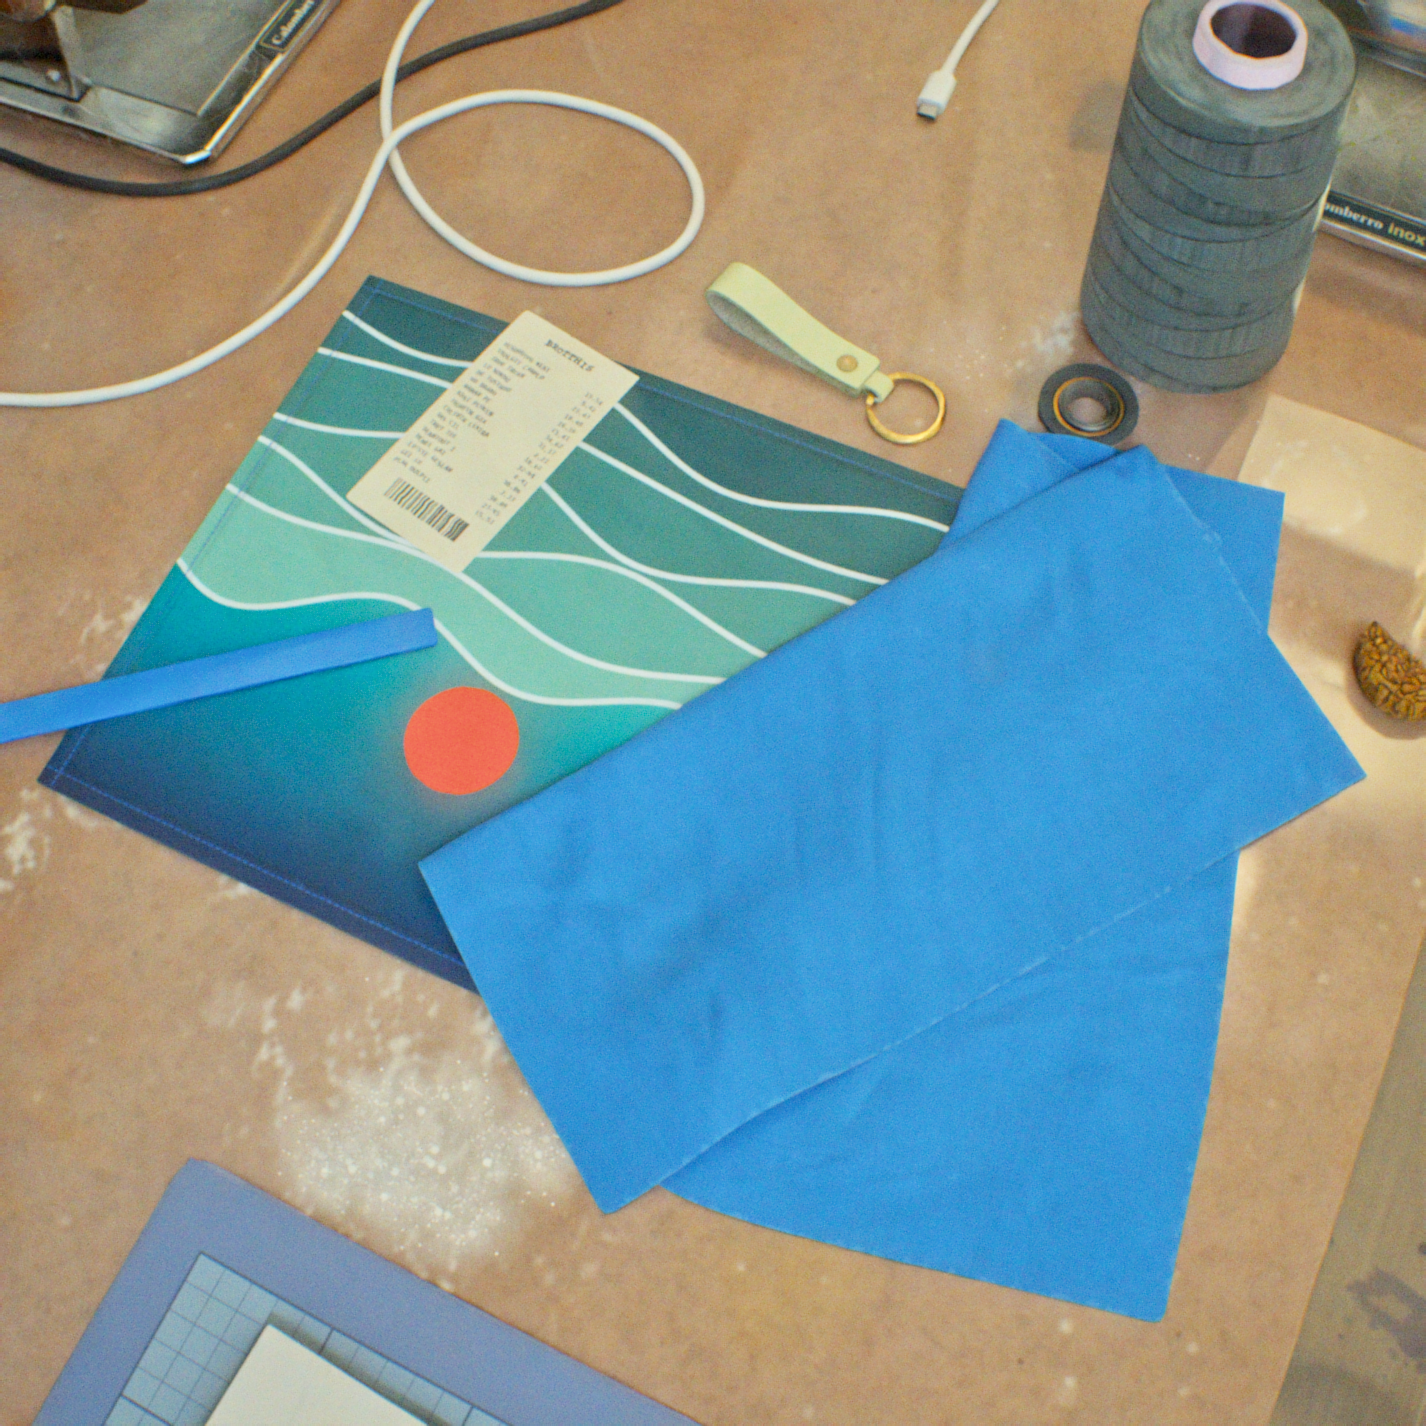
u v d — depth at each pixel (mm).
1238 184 618
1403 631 671
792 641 663
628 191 776
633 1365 562
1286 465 705
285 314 752
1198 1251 572
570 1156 593
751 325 740
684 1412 555
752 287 727
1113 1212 578
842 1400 556
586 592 684
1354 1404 1241
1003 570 674
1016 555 676
